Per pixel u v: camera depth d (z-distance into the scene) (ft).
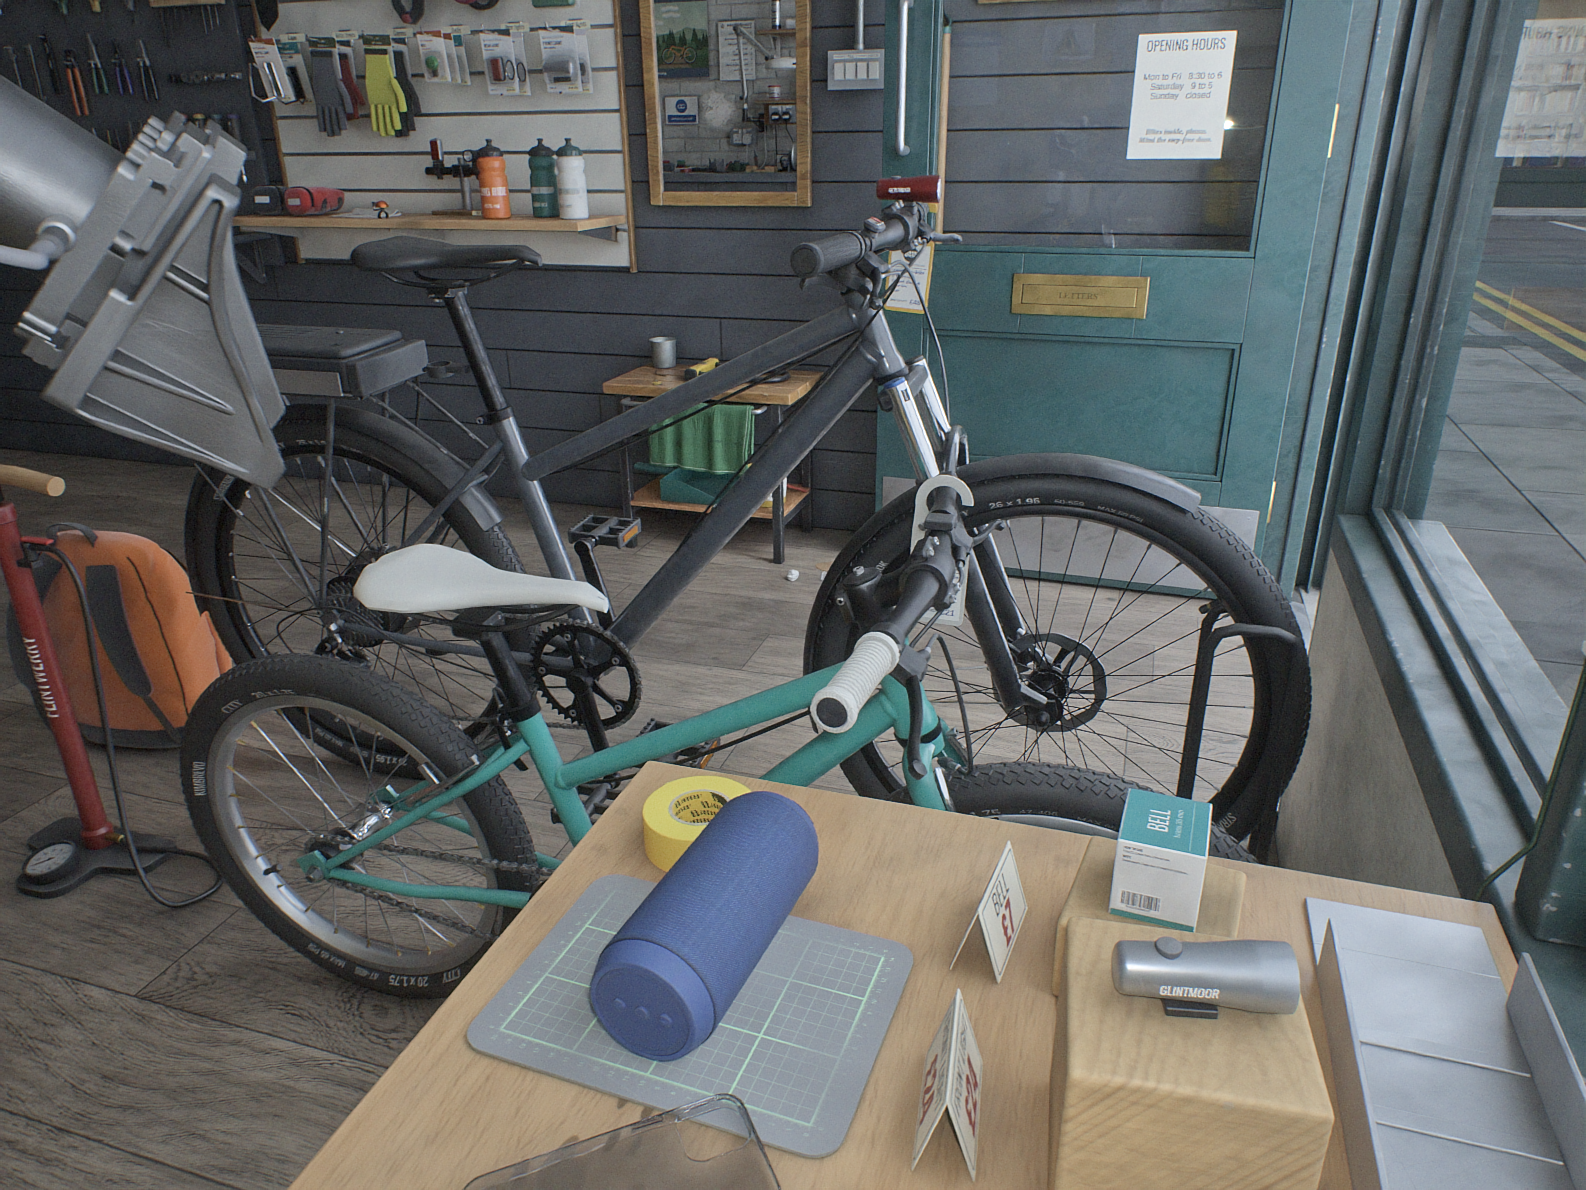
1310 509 8.689
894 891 2.558
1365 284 7.829
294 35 10.081
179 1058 4.437
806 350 4.549
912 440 4.348
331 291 11.083
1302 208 7.420
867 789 5.312
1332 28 6.995
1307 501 8.232
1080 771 3.293
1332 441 8.388
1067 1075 1.577
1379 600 4.110
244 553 9.901
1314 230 7.443
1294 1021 1.650
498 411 5.122
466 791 3.905
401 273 10.750
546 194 9.390
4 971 4.917
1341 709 4.467
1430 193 4.495
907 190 4.359
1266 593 4.371
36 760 6.603
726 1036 2.138
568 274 10.194
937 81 7.935
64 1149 4.041
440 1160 1.896
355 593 3.631
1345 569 4.666
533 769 6.446
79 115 11.095
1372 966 2.293
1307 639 7.952
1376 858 3.642
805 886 2.412
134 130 11.026
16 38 11.057
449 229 10.342
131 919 5.237
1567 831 2.270
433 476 5.384
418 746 4.006
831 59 8.646
